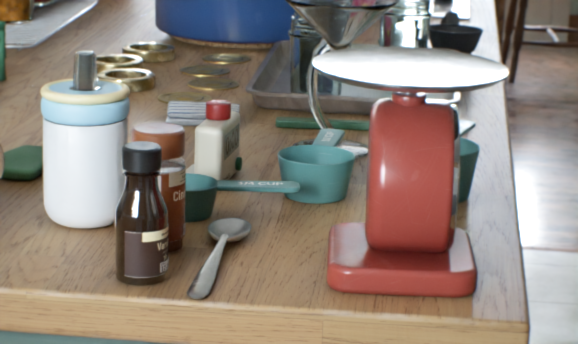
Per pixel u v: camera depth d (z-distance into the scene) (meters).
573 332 3.752
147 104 1.872
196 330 1.231
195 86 1.966
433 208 1.227
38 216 1.428
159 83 1.987
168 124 1.332
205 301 1.227
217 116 1.531
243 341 1.229
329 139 1.565
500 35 6.295
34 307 1.243
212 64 2.111
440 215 1.229
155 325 1.234
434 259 1.268
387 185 1.224
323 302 1.230
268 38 2.203
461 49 2.173
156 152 1.234
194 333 1.232
